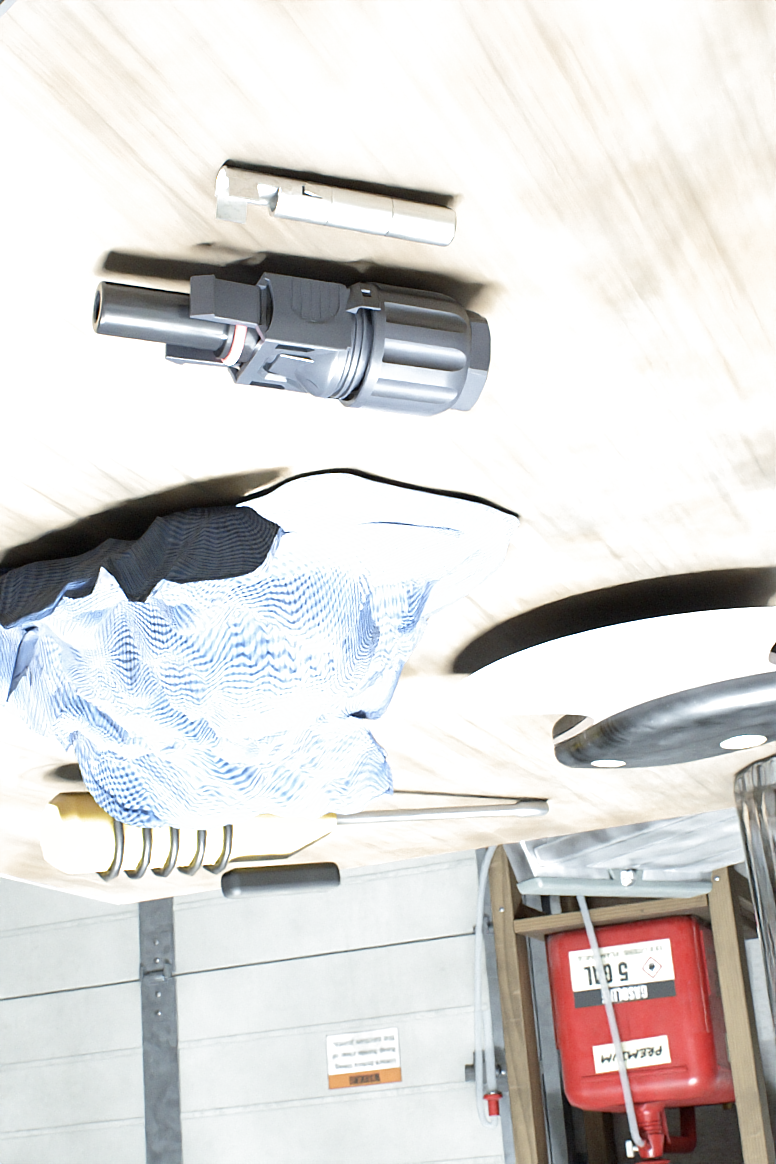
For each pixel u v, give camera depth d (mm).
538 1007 3187
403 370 263
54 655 405
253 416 312
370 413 315
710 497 366
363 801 455
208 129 230
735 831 1484
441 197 250
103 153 233
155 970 3539
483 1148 3195
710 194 255
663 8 214
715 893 2744
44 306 270
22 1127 3558
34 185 239
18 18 206
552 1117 3122
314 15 210
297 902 3468
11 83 218
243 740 408
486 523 366
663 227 263
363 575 381
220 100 224
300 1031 3389
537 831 677
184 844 533
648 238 265
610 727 476
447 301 270
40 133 228
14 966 3669
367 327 263
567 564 397
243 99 225
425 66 221
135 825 452
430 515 360
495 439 330
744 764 598
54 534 356
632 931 2812
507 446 333
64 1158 3503
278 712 388
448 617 426
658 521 377
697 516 376
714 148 244
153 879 705
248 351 260
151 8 207
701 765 594
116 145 232
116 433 314
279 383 268
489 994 3268
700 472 353
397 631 395
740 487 362
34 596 353
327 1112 3325
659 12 215
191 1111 3429
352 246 260
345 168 241
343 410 313
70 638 387
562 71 224
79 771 536
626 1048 2764
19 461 322
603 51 221
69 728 420
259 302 256
